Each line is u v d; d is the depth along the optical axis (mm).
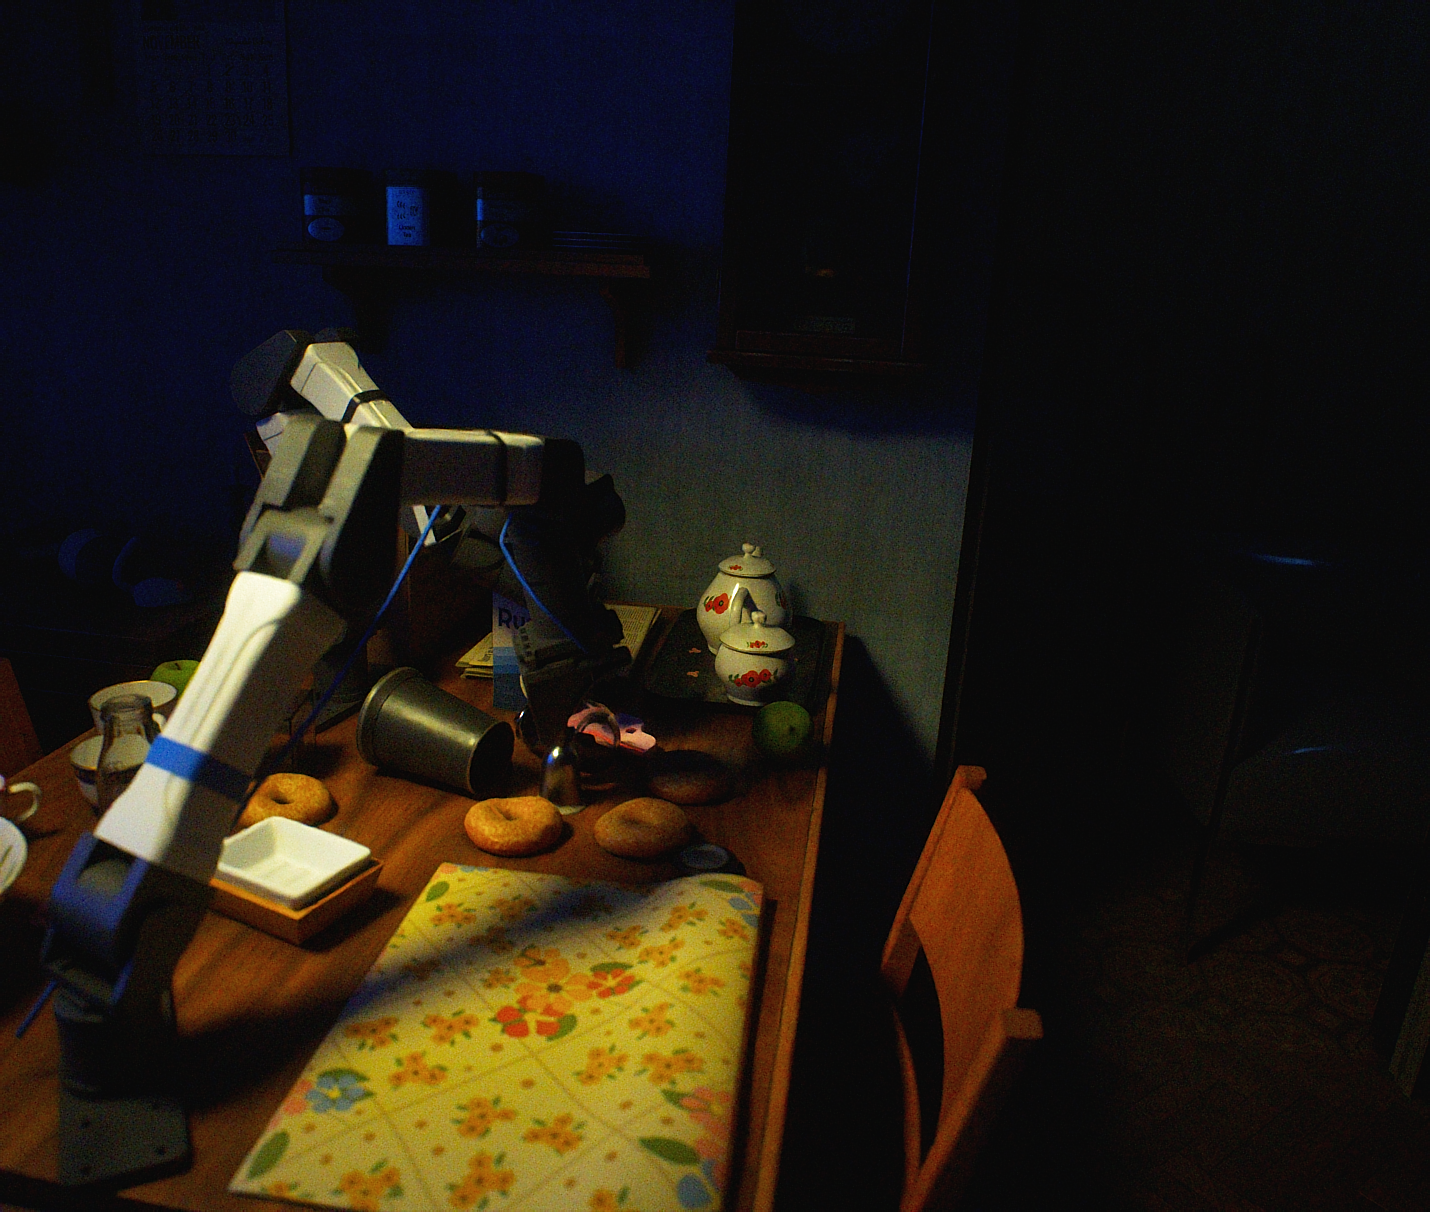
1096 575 3365
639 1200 616
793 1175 1024
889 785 1801
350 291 1623
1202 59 2913
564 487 962
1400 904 2406
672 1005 783
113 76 1661
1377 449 3128
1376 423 3108
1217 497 3241
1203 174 2995
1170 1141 1713
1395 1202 1600
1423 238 2950
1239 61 2899
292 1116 685
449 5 1557
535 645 1021
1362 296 3018
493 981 827
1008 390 3249
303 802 1034
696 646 1554
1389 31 2819
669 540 1739
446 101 1597
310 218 1556
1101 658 3437
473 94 1588
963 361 1591
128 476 1857
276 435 1226
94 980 682
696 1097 697
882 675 1748
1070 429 3104
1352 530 3205
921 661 1732
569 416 1706
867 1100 1101
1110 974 2131
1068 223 3089
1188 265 3070
